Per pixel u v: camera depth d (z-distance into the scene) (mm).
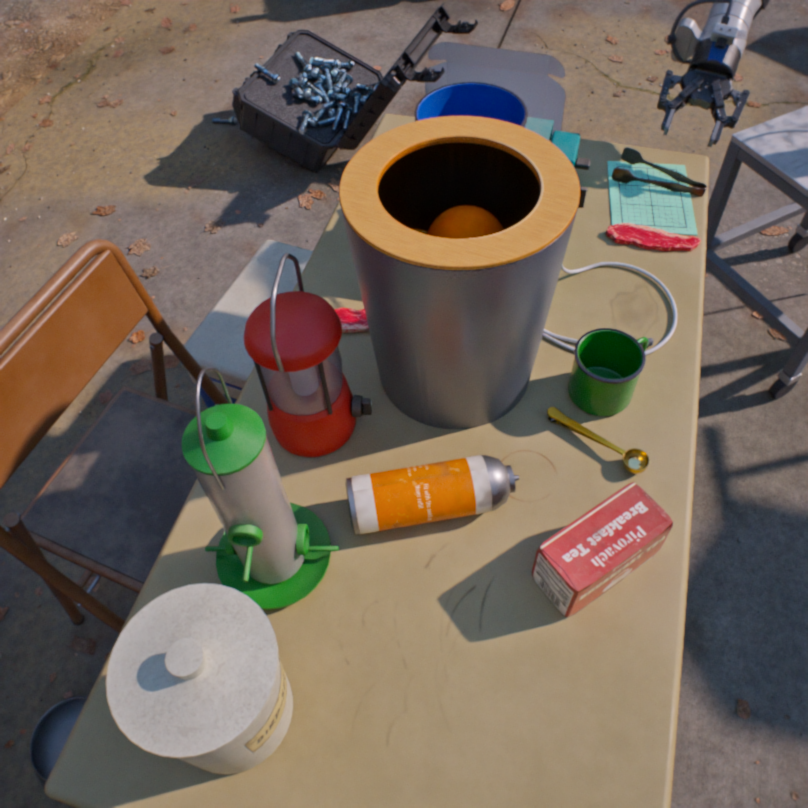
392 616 802
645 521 772
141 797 702
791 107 2583
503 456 918
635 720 727
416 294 734
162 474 1232
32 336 989
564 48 2873
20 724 1430
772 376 1870
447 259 694
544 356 1011
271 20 3110
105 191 2443
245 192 2404
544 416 952
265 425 961
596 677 754
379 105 2119
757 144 1588
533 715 734
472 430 943
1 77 2939
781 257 2127
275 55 2424
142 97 2787
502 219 923
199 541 865
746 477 1698
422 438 939
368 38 2979
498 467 836
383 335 842
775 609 1509
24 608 1577
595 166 1259
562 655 769
